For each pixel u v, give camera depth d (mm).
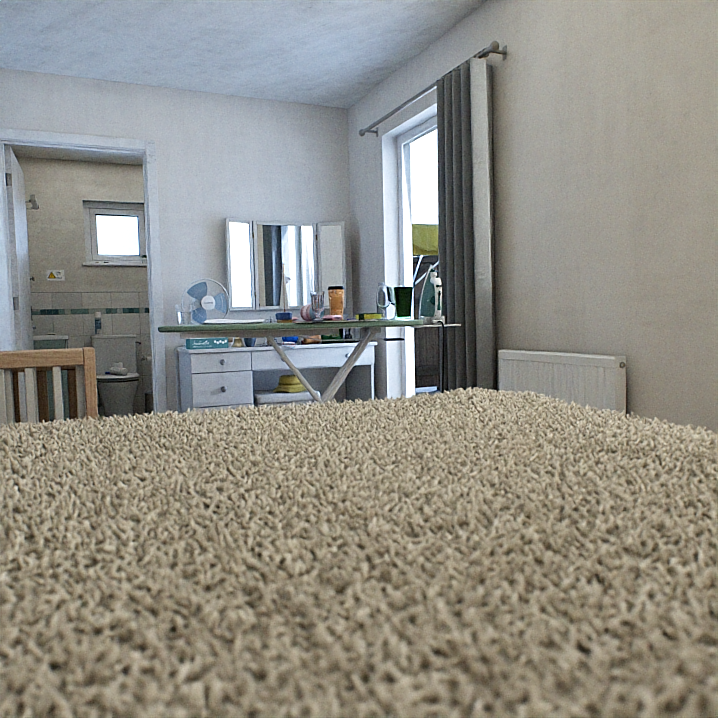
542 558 645
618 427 1304
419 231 5379
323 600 561
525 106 2876
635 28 2315
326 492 904
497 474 960
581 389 2523
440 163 3247
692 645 446
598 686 386
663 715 368
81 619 539
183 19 3211
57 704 413
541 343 2853
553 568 601
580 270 2616
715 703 352
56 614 549
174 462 1132
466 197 3062
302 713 407
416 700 399
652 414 2326
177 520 790
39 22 3212
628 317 2404
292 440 1297
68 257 5953
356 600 572
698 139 2108
